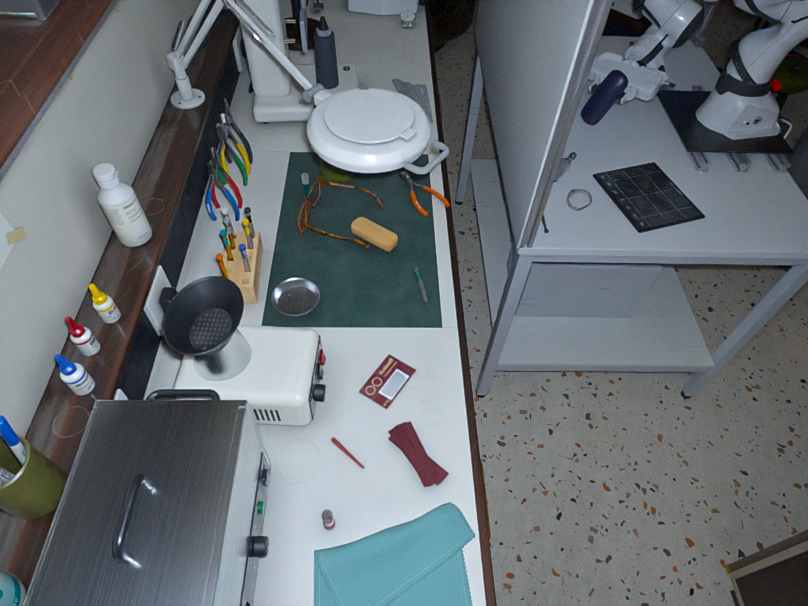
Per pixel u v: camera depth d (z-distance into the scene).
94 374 0.731
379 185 1.155
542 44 1.072
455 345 0.914
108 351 0.754
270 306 0.949
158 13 1.074
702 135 1.496
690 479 1.719
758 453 1.782
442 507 0.732
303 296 0.961
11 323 0.649
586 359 1.705
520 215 1.228
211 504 0.543
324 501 0.749
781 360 2.009
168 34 1.126
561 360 1.699
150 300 0.834
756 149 1.466
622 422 1.831
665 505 1.666
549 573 1.537
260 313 0.939
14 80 0.342
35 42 0.366
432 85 1.399
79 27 0.416
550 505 1.653
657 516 1.645
